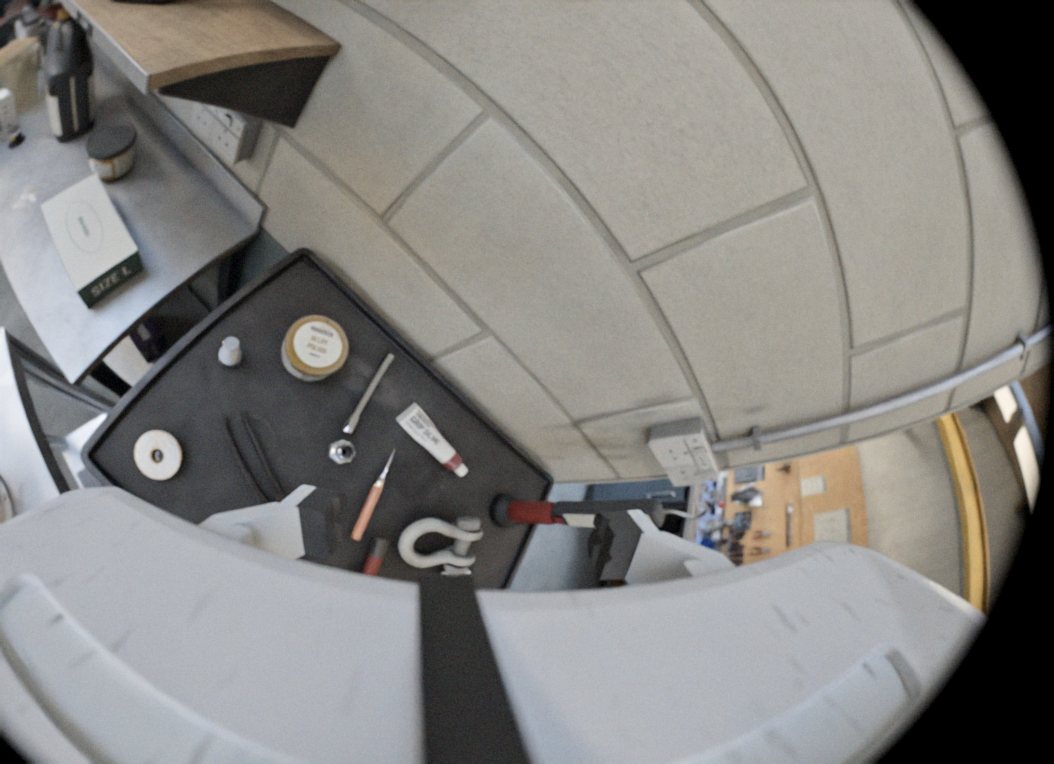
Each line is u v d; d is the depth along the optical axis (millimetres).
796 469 1637
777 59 96
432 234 407
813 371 264
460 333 523
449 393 588
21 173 197
